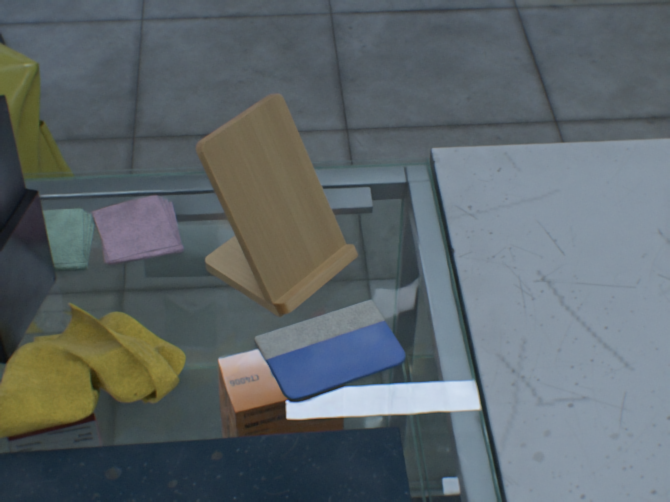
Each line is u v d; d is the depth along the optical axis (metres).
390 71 2.684
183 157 2.457
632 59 2.726
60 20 2.823
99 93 2.615
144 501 0.723
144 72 2.673
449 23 2.828
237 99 2.603
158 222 0.901
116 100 2.597
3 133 0.756
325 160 2.454
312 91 2.627
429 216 0.928
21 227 0.788
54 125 2.531
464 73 2.681
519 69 2.694
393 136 2.513
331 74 2.674
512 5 2.887
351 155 2.467
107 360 0.758
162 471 0.739
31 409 0.743
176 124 2.537
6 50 2.164
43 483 0.732
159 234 0.892
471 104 2.597
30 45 2.747
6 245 0.770
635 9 2.879
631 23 2.834
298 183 0.843
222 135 0.798
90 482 0.732
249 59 2.713
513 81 2.660
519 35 2.793
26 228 0.796
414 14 2.854
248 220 0.814
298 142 0.842
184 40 2.767
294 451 0.751
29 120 2.203
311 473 0.739
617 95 2.625
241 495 0.726
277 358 0.805
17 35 2.776
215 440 0.756
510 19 2.842
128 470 0.739
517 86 2.647
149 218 0.904
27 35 2.776
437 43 2.766
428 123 2.547
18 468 0.740
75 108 2.575
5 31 2.788
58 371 0.769
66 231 0.893
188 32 2.791
